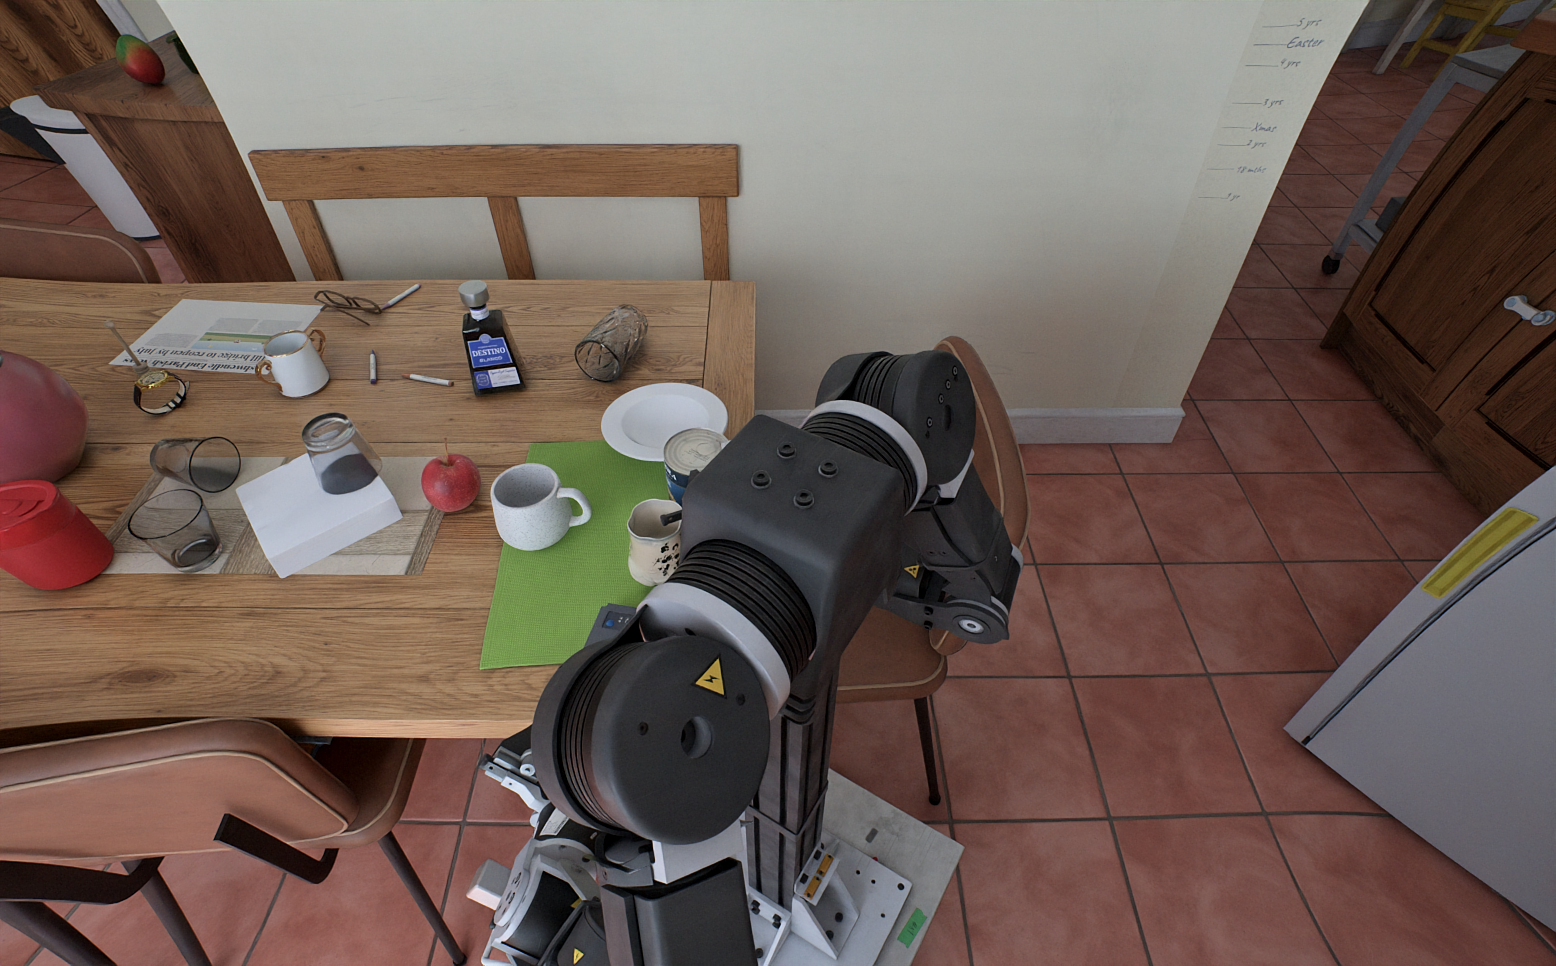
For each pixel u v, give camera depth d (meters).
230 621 0.981
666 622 0.469
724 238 1.851
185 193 2.010
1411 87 4.270
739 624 0.438
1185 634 1.860
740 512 0.470
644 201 1.810
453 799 1.589
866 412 0.556
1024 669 1.797
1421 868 1.502
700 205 1.795
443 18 1.541
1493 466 2.031
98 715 0.893
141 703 0.902
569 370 1.334
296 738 1.165
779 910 0.944
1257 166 1.754
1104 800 1.588
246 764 0.833
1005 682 1.774
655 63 1.606
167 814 0.900
